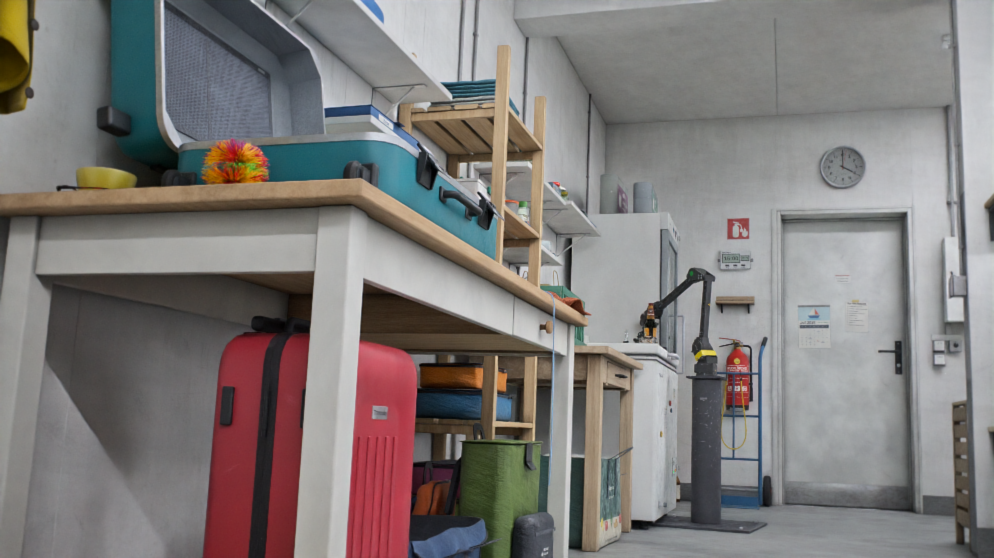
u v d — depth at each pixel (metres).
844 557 3.547
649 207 5.514
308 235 1.377
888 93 6.065
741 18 4.443
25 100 1.397
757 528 4.482
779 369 6.288
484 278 1.981
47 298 1.538
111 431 1.813
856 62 5.591
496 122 3.059
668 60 5.686
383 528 1.572
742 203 6.542
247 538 1.402
